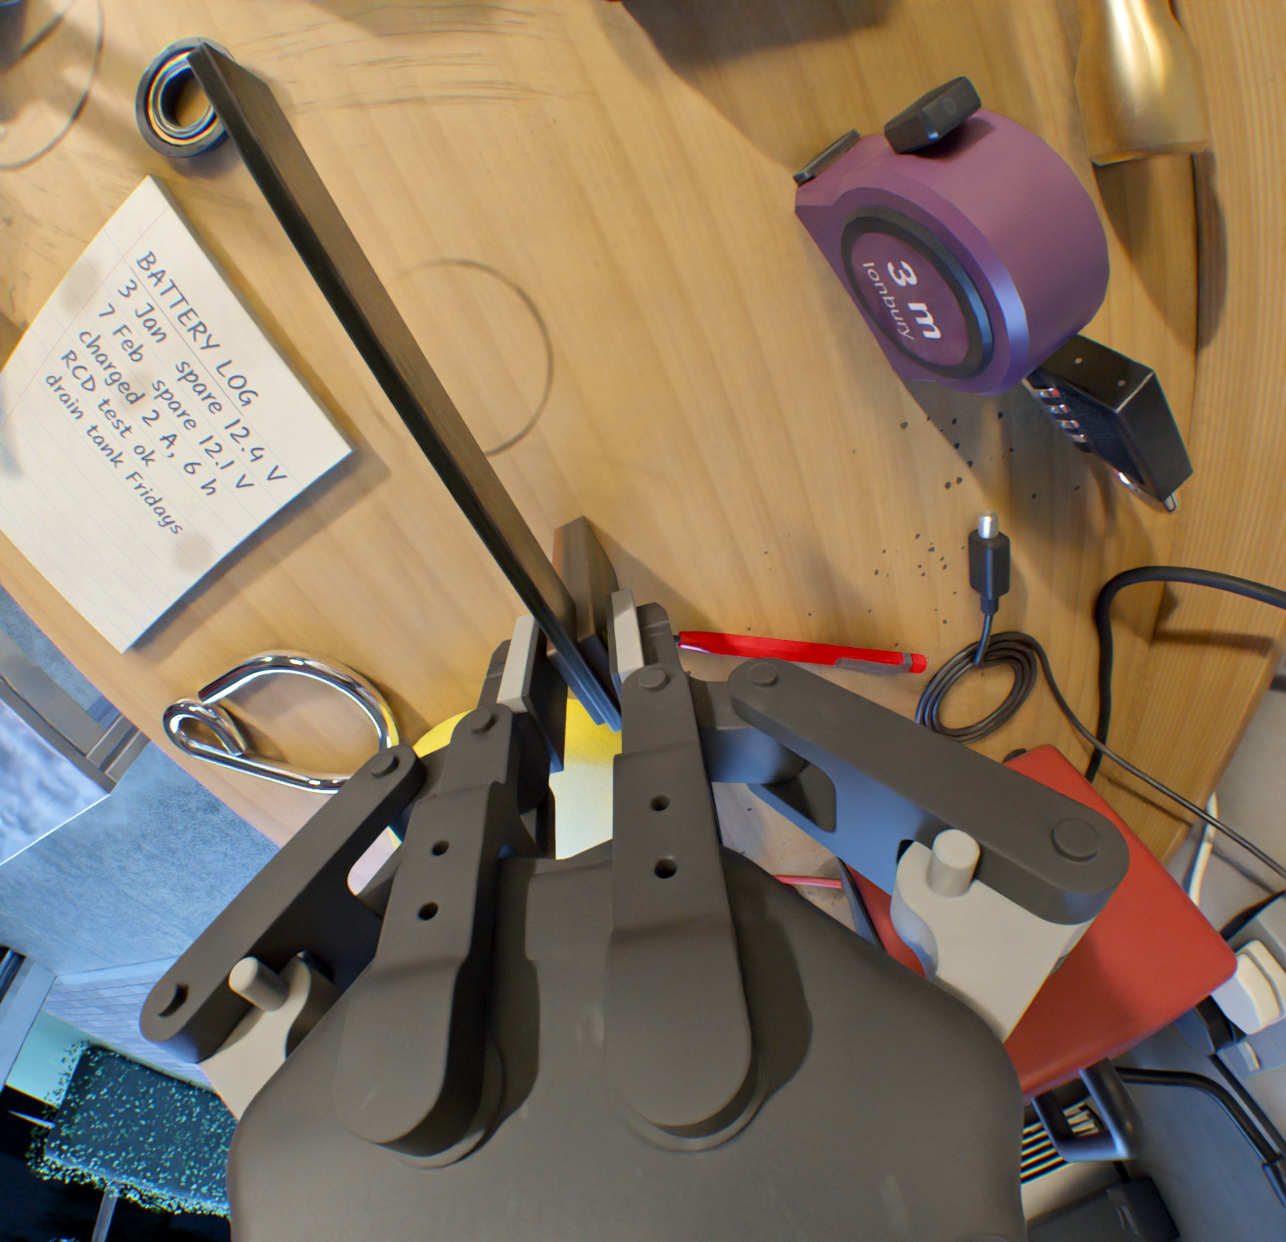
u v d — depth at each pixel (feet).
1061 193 0.248
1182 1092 1.011
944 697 0.821
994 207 0.260
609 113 0.371
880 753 0.209
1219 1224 0.751
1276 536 0.504
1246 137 0.303
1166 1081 0.849
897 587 0.685
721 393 0.523
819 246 0.439
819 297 0.478
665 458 0.554
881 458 0.581
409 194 0.387
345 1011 0.164
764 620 0.688
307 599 0.589
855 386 0.531
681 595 0.651
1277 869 0.529
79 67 0.244
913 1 0.317
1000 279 0.280
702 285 0.463
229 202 0.358
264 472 0.484
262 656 0.595
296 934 0.211
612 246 0.435
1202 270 0.456
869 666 0.708
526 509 0.566
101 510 0.468
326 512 0.536
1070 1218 1.380
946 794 0.183
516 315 0.459
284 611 0.593
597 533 0.592
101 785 1.206
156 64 0.257
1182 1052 1.016
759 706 0.253
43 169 0.286
